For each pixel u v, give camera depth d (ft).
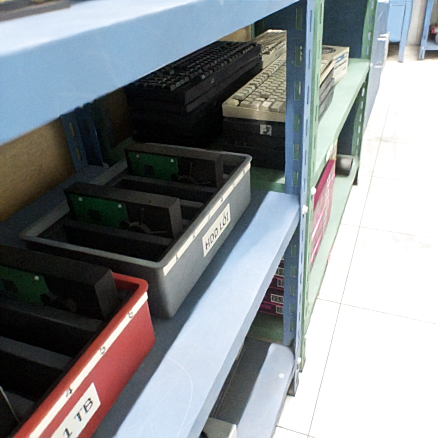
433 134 7.322
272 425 2.588
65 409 1.118
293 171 2.358
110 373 1.292
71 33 0.601
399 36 11.206
